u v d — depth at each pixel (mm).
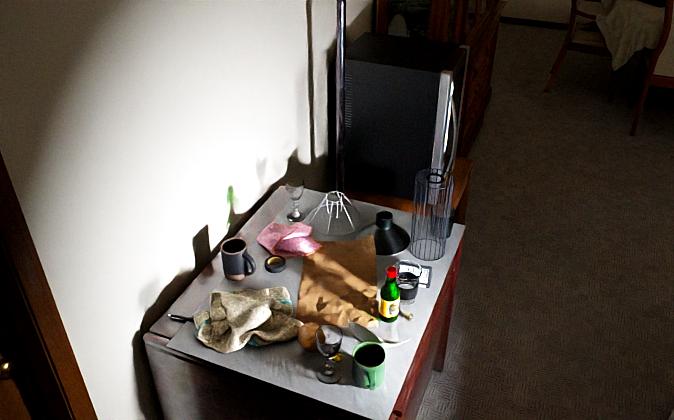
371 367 1510
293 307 1813
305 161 2664
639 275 3078
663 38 3979
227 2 1816
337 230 2131
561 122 4507
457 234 2108
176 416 1892
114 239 1569
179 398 1824
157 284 1799
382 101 2559
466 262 3170
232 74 1933
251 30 1983
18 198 1254
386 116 2590
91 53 1353
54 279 1401
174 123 1701
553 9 6208
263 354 1662
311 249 2034
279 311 1780
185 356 1684
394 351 1668
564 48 4717
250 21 1964
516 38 6048
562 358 2630
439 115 2488
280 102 2302
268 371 1613
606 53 4600
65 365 1482
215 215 2030
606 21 4436
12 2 1140
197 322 1735
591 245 3283
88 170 1426
